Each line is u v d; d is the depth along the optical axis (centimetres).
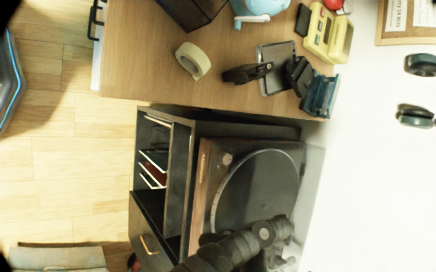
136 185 99.8
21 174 79.1
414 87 47.4
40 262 75.4
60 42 78.5
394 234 50.6
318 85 56.6
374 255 54.2
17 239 80.7
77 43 82.3
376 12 53.5
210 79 39.2
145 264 79.6
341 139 63.1
